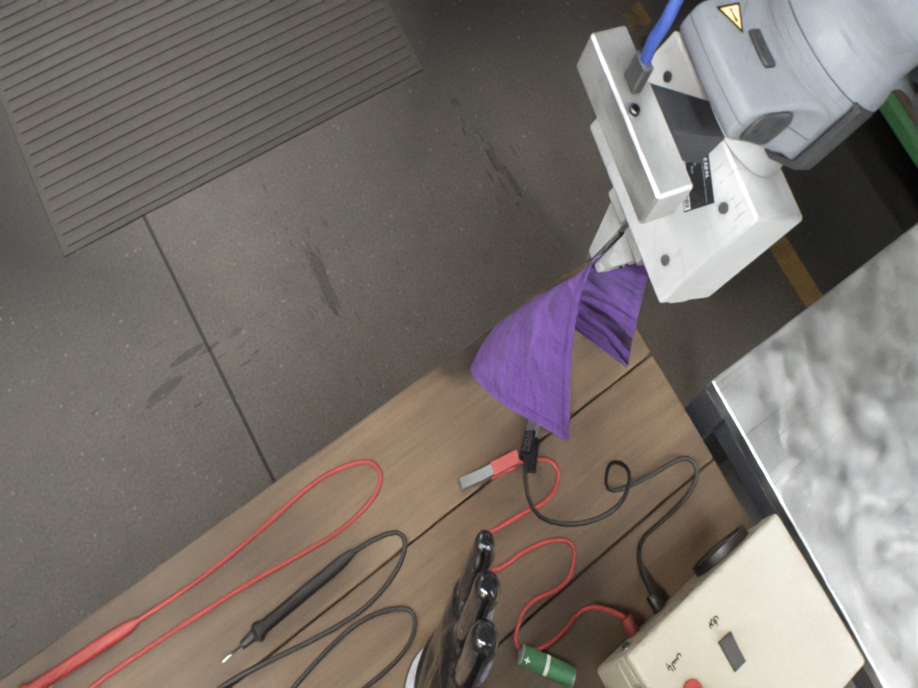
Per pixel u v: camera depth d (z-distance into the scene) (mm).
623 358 833
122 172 1795
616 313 771
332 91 1937
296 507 792
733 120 511
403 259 1863
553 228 1951
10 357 1657
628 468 793
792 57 528
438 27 2043
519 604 804
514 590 807
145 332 1718
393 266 1854
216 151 1846
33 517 1587
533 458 834
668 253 611
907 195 2158
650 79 611
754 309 1987
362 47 1986
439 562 801
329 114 1923
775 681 734
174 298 1748
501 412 853
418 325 1827
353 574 785
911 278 978
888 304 962
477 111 1999
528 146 1998
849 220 2104
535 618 803
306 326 1782
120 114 1832
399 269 1854
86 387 1668
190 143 1843
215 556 768
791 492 878
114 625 737
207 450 1677
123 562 1594
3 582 1547
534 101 2035
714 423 921
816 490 884
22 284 1700
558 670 777
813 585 764
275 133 1883
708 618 738
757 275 2013
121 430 1658
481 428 845
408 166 1927
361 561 789
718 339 1948
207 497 1653
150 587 751
